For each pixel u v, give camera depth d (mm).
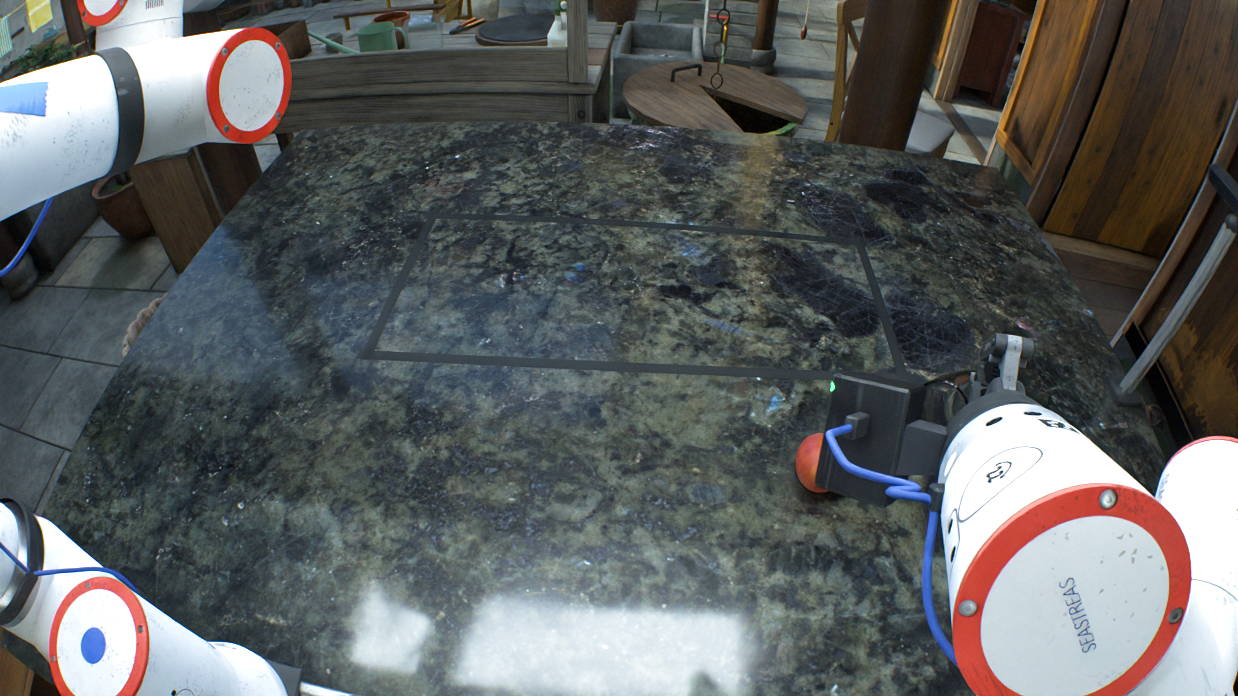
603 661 554
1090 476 139
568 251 980
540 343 840
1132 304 2284
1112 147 2199
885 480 253
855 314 899
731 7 2784
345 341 833
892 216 1091
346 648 543
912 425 302
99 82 223
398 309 880
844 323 885
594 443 731
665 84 1926
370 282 921
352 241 995
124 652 291
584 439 735
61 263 2321
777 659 556
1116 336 1894
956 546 175
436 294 904
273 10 5297
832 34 4464
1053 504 136
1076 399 791
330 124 1709
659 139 1250
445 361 813
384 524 645
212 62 292
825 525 660
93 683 268
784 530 656
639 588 608
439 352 824
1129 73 1910
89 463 656
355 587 590
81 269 2277
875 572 619
